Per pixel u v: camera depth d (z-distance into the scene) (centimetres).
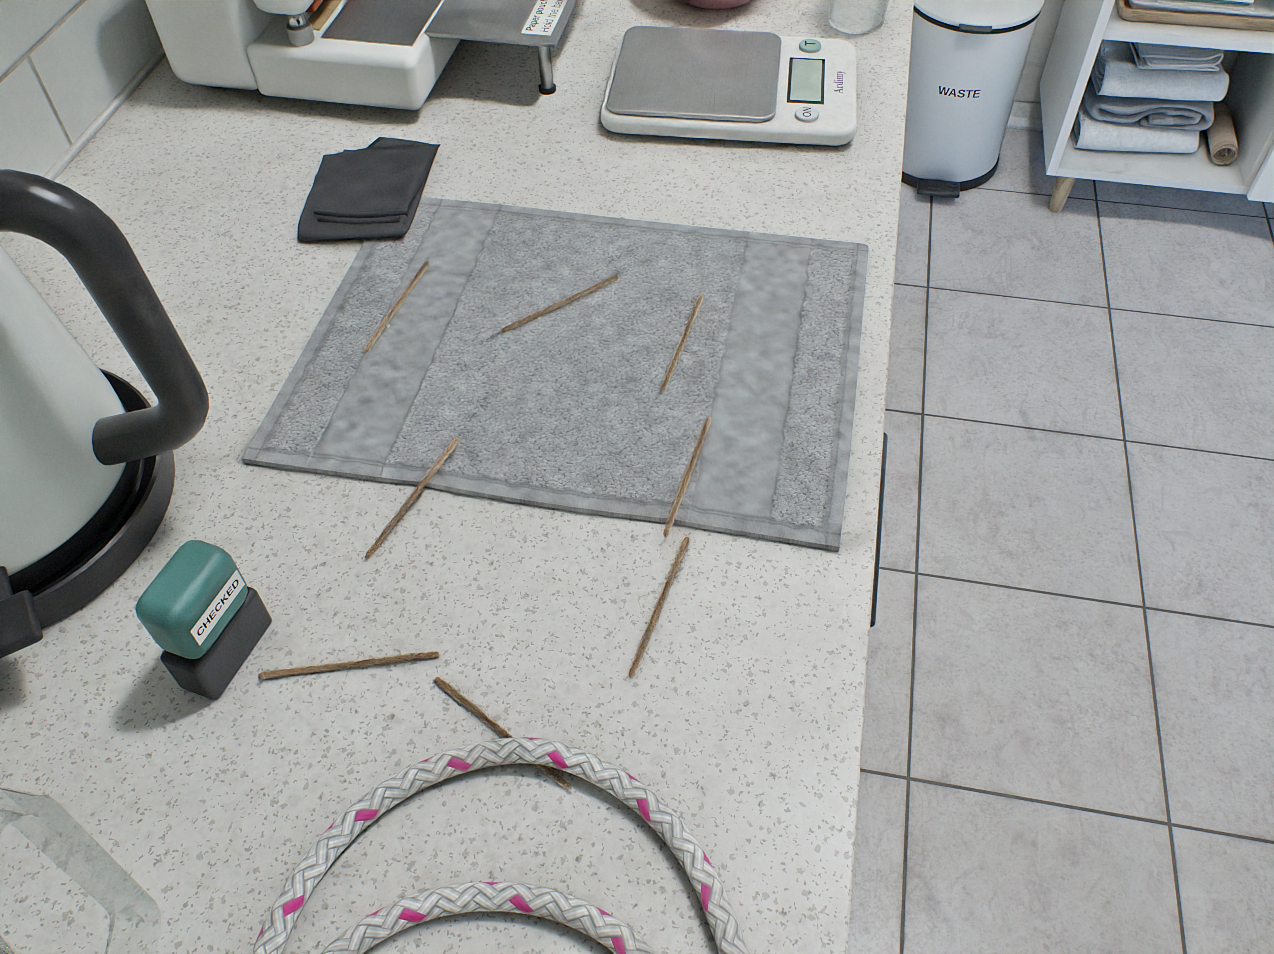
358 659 50.9
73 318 66.3
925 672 150.3
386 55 76.0
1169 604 156.8
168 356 47.3
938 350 190.8
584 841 45.2
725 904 42.5
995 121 209.2
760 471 57.3
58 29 74.5
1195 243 208.4
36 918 43.5
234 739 48.4
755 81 78.3
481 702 49.4
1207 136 205.8
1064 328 193.9
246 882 44.3
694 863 43.5
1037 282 201.9
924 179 216.8
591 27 87.7
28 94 72.6
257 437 59.3
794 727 48.3
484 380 61.8
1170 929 128.2
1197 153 205.5
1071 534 165.0
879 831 136.2
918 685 149.1
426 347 63.6
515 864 44.6
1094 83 199.8
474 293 66.6
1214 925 128.4
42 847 45.4
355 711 49.2
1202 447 175.7
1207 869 132.6
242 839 45.5
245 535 55.6
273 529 55.8
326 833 44.5
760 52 80.8
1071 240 209.5
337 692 49.8
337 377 62.2
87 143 78.3
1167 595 157.8
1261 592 157.9
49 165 75.5
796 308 65.3
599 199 73.2
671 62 80.1
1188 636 153.4
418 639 51.5
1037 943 127.4
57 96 75.3
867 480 57.3
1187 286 200.6
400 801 46.1
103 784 47.1
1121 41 200.1
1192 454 174.7
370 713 49.1
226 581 47.1
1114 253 206.9
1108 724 145.0
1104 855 133.8
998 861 133.6
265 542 55.3
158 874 44.6
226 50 77.6
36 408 48.1
